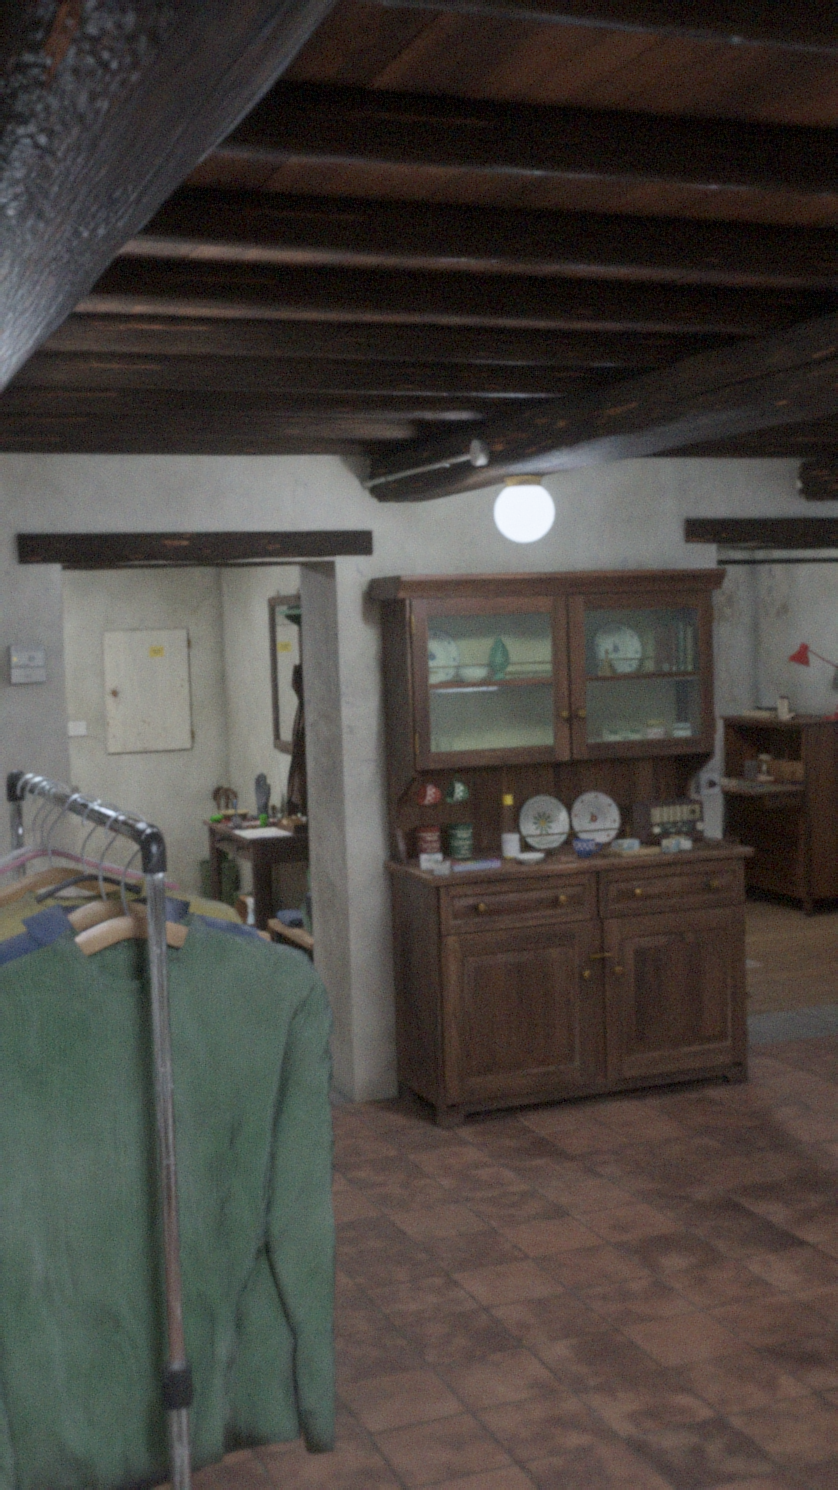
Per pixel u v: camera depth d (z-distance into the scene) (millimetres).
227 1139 2016
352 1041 6128
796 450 6399
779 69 2053
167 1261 1849
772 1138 5557
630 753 6149
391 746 6041
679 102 2171
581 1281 4412
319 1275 2051
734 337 3999
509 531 5018
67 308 2226
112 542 5686
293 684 7600
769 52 1989
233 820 7986
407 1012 6041
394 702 5986
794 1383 3791
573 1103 6034
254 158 2362
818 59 2024
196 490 5800
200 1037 1985
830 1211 4866
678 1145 5517
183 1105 1983
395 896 6092
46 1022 1908
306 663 6405
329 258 3015
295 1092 2027
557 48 1948
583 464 4749
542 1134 5687
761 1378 3821
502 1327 4144
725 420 3800
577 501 6336
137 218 1768
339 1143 5659
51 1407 1933
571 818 6341
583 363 3887
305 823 7788
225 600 9287
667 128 2221
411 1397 3783
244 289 3040
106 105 1375
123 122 1431
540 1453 3511
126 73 1299
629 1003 5999
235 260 3006
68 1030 1919
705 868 6078
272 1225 2025
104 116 1406
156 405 4499
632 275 3261
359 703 6060
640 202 2691
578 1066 5931
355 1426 3656
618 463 6390
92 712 9149
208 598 9352
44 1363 1926
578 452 4490
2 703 5598
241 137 2022
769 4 1697
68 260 1940
